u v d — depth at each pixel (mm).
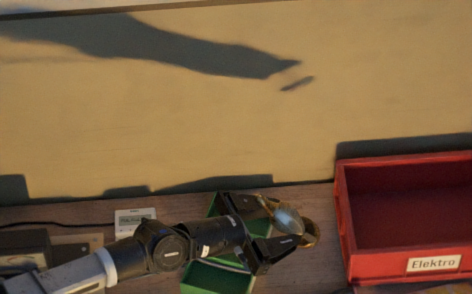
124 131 1995
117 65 1849
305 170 2137
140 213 2091
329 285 2028
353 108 1990
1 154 2024
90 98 1913
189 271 2035
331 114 2000
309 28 1810
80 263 1592
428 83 1948
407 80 1937
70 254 2050
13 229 2112
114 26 1772
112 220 2119
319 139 2059
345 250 2039
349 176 2069
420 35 1844
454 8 1796
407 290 2018
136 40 1802
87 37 1788
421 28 1830
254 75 1896
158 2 1735
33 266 2022
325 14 1785
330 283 2030
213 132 2017
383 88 1950
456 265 1994
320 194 2142
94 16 1750
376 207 2105
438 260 1975
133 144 2029
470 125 2058
